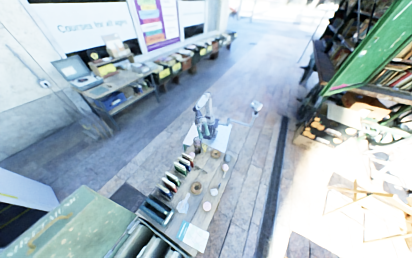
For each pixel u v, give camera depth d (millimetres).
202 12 5037
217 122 1516
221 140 1606
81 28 2310
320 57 2531
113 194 1681
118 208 777
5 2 1516
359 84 1628
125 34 2966
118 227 804
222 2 5579
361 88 1682
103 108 2038
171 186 925
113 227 774
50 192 1603
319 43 3351
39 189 1483
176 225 875
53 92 2140
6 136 1889
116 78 2288
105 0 5026
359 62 1290
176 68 3170
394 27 1100
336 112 1823
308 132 2095
